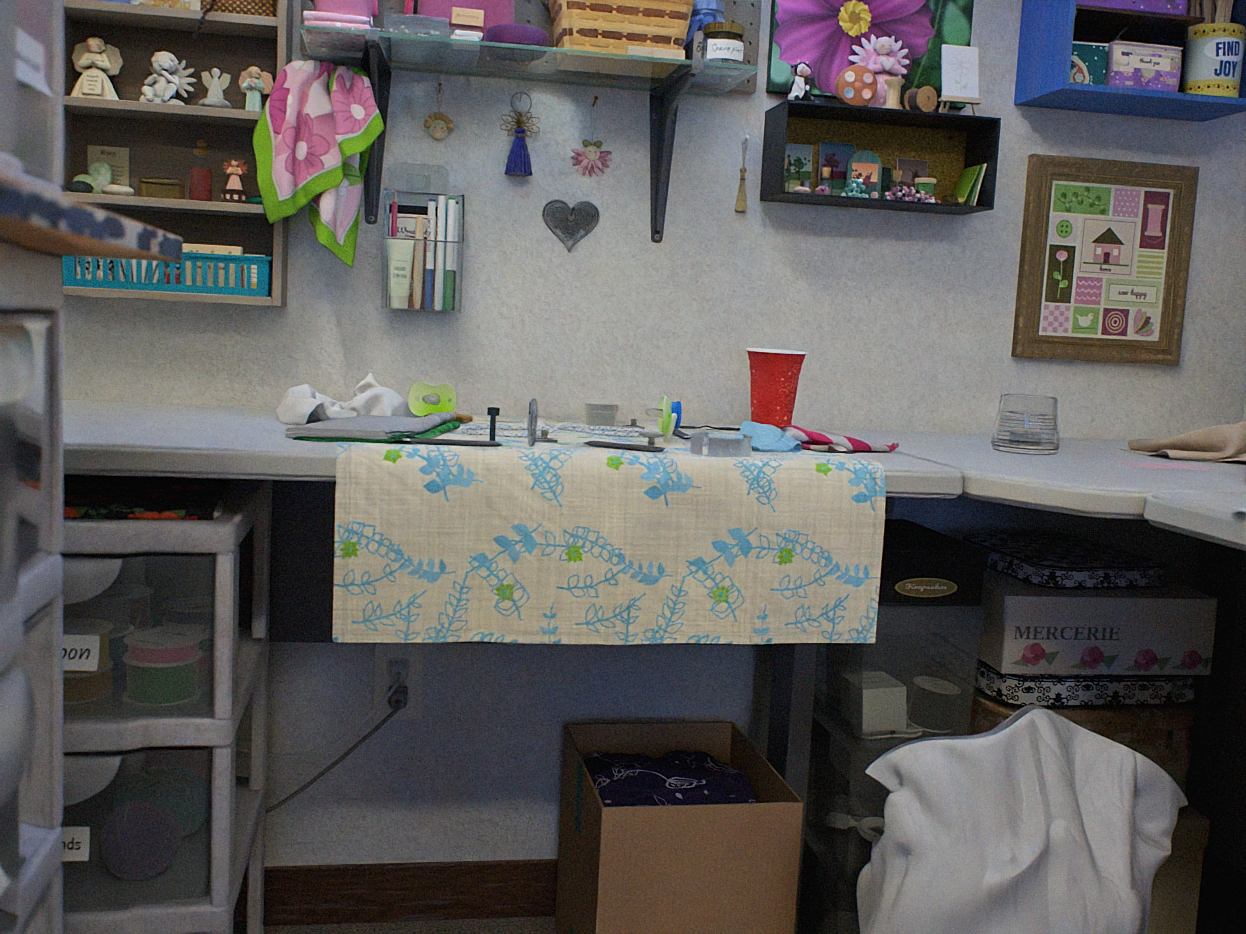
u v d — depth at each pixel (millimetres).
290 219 1659
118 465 1157
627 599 1243
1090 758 1262
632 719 1824
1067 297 1854
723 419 1795
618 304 1749
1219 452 1599
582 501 1226
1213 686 1902
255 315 1665
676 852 1491
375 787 1769
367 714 1755
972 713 1626
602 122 1715
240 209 1567
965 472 1333
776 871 1519
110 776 1703
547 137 1705
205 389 1665
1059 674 1554
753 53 1717
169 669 1242
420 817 1786
